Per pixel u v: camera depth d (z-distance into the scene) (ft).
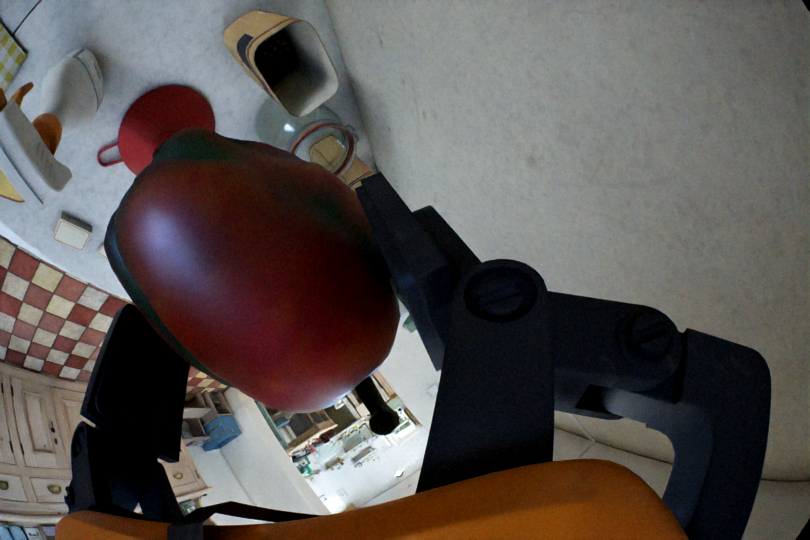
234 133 1.169
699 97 0.249
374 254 0.267
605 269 0.765
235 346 0.173
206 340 0.171
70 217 0.748
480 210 1.237
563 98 0.526
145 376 0.193
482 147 0.922
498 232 1.229
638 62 0.314
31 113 0.342
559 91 0.521
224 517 5.520
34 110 0.349
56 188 0.290
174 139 0.190
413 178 1.627
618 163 0.512
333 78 0.843
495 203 1.097
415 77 0.924
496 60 0.598
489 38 0.557
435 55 0.755
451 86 0.815
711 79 0.206
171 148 0.187
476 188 1.142
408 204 2.026
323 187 0.244
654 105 0.345
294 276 0.188
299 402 0.209
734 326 0.374
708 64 0.193
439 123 1.028
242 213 0.173
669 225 0.471
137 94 0.702
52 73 0.256
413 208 1.994
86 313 3.123
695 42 0.188
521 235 1.085
